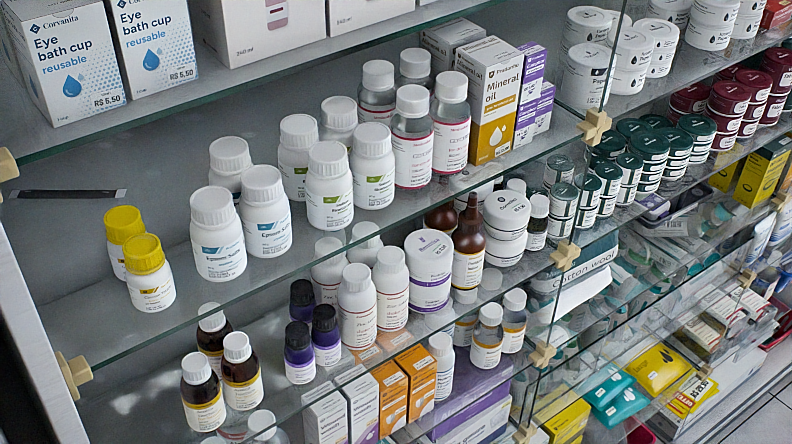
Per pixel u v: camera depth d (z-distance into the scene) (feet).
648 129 3.865
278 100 3.249
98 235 3.064
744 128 3.995
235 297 3.739
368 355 3.312
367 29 3.337
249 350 2.581
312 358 2.737
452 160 2.601
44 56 1.574
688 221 4.747
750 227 5.089
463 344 3.765
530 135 2.795
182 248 3.367
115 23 1.639
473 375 3.779
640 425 6.311
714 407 6.729
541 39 4.106
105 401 3.583
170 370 3.737
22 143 2.669
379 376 3.230
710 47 3.358
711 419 6.657
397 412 3.340
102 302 3.258
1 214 2.764
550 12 4.030
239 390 2.616
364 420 3.207
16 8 1.553
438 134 2.543
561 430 4.711
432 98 2.659
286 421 4.585
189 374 2.461
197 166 3.178
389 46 3.468
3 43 1.777
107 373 3.495
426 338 3.663
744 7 3.361
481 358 3.633
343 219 2.413
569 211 3.324
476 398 3.807
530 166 3.995
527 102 2.678
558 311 3.829
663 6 3.453
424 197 4.227
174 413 3.927
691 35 3.382
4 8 1.585
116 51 1.710
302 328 2.677
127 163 2.967
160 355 3.640
